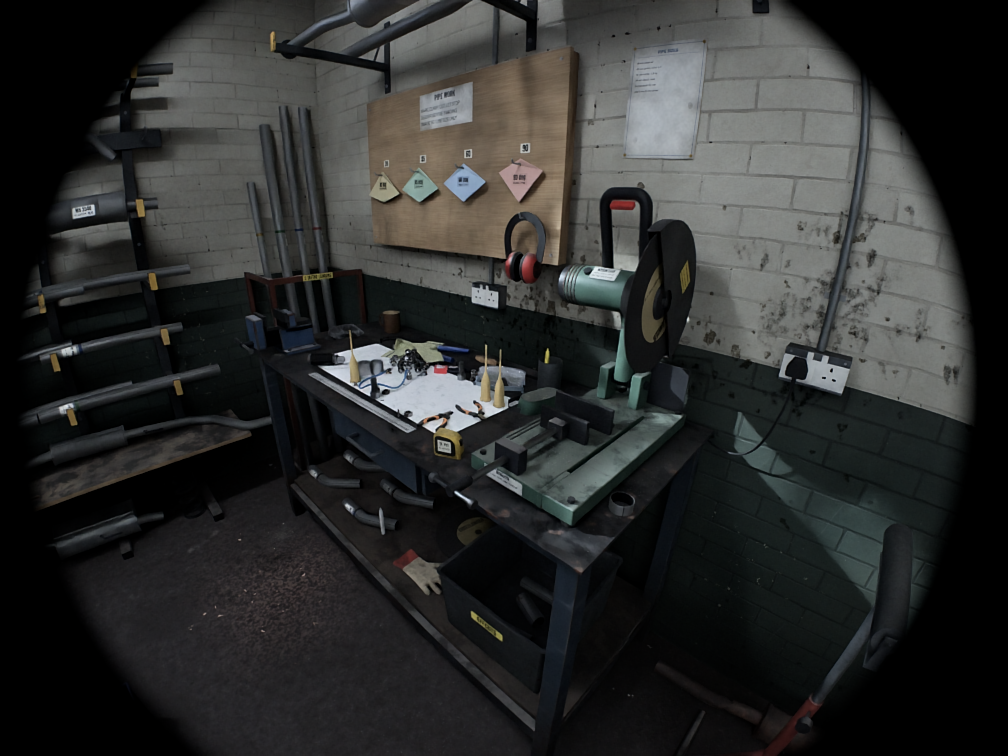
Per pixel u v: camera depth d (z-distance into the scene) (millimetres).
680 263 984
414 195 1673
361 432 1217
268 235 2217
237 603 1581
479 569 1409
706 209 1037
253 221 2137
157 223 1809
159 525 1948
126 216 1472
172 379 1784
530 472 881
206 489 2187
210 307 2102
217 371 1924
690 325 1150
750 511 1161
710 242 1053
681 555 1361
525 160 1296
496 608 1390
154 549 1797
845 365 873
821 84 774
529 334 1569
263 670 1333
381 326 2109
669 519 1281
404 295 2065
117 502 1927
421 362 1597
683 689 1284
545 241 1267
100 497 1902
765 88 858
